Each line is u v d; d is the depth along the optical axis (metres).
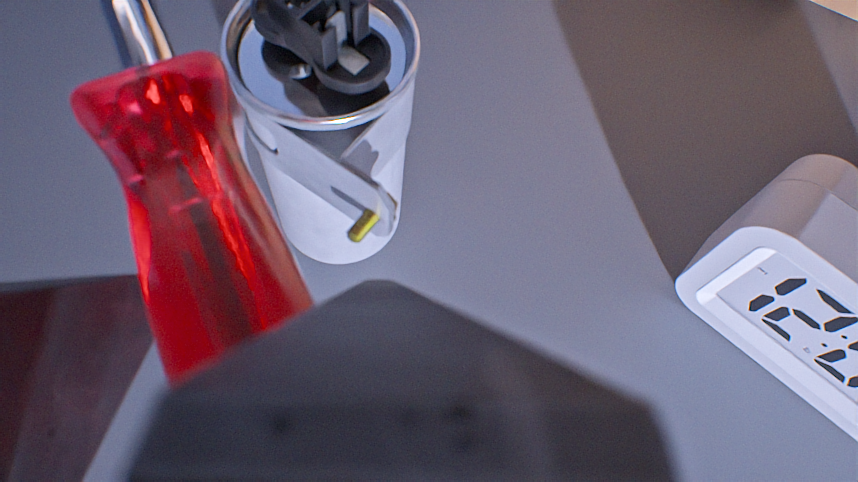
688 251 0.270
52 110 0.270
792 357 0.240
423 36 0.306
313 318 0.060
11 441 0.081
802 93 0.313
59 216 0.251
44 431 0.087
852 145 0.302
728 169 0.290
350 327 0.054
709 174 0.288
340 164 0.160
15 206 0.251
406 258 0.257
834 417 0.241
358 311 0.066
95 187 0.257
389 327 0.055
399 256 0.257
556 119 0.293
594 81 0.304
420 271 0.255
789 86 0.314
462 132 0.285
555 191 0.276
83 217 0.251
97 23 0.291
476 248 0.262
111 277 0.108
